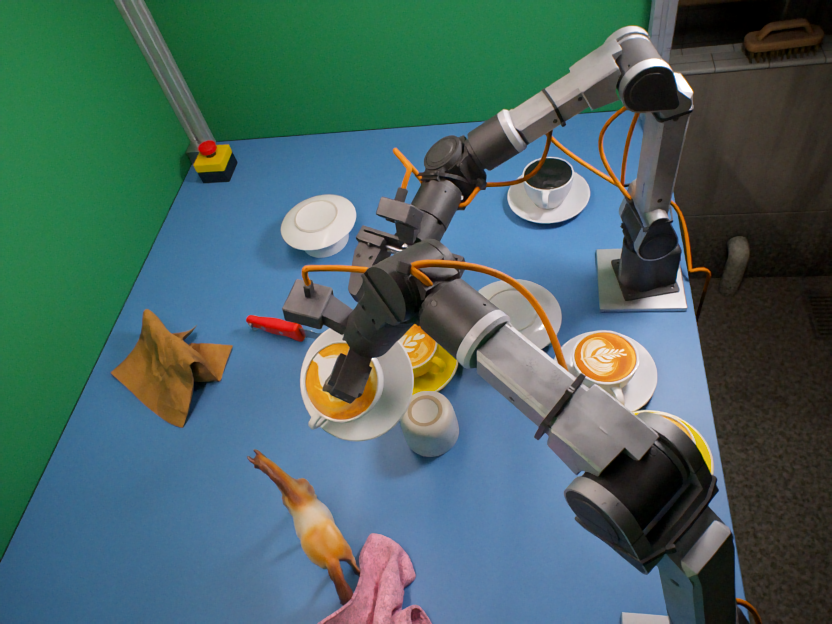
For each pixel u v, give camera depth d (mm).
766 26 1357
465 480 942
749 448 1618
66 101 1150
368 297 595
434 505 928
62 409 1132
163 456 1062
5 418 1014
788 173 1608
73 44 1169
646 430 485
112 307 1264
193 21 1335
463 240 1233
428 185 834
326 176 1426
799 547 1463
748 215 1732
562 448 499
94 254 1215
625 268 1053
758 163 1596
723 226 1774
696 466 490
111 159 1266
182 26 1347
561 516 885
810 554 1450
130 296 1308
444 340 549
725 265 1831
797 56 1384
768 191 1660
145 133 1374
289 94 1450
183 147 1516
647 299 1064
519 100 1390
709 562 477
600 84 762
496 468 944
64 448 1109
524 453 950
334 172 1429
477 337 528
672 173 885
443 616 836
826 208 1680
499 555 869
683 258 1112
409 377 797
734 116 1500
